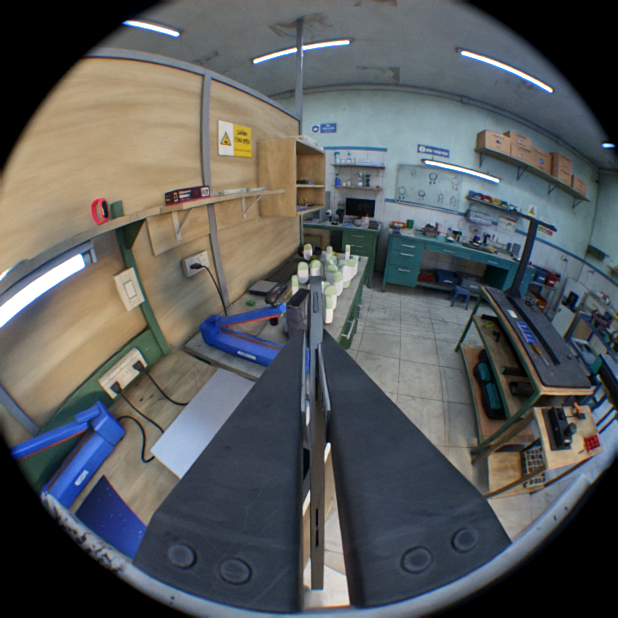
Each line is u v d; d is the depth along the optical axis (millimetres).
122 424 385
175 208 483
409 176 2541
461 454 941
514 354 1084
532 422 932
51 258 155
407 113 2017
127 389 497
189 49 743
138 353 523
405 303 2620
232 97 643
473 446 964
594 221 1140
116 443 327
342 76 1778
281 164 977
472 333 2035
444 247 2254
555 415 419
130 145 361
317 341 98
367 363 1759
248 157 929
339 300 1112
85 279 361
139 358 527
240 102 704
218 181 798
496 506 525
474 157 1978
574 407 407
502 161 1788
